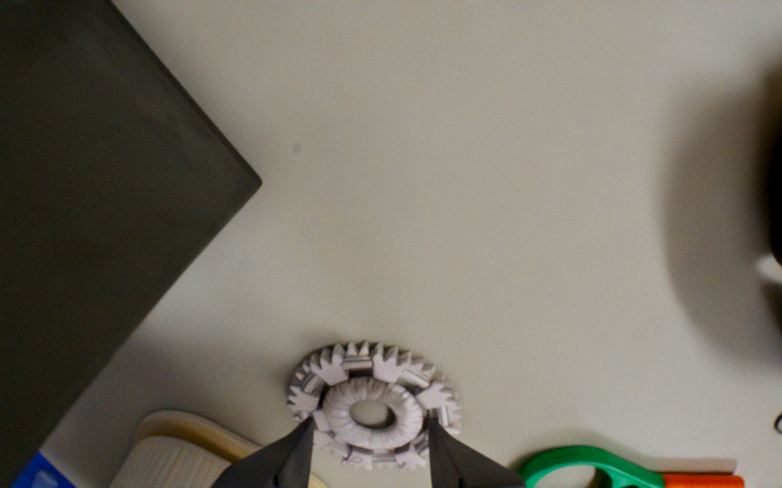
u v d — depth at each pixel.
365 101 0.179
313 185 0.199
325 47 0.172
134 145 0.110
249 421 0.276
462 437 0.257
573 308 0.209
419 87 0.174
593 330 0.213
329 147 0.190
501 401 0.240
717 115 0.160
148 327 0.252
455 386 0.239
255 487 0.141
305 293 0.225
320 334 0.235
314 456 0.283
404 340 0.230
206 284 0.231
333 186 0.198
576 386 0.230
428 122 0.180
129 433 0.306
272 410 0.268
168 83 0.162
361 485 0.291
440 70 0.170
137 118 0.121
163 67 0.172
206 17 0.171
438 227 0.200
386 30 0.166
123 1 0.171
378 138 0.186
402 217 0.200
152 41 0.178
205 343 0.251
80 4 0.132
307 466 0.201
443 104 0.176
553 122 0.173
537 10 0.155
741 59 0.148
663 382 0.222
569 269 0.200
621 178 0.178
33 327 0.053
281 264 0.219
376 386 0.236
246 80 0.181
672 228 0.184
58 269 0.063
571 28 0.156
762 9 0.138
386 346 0.233
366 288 0.219
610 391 0.228
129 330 0.071
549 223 0.192
